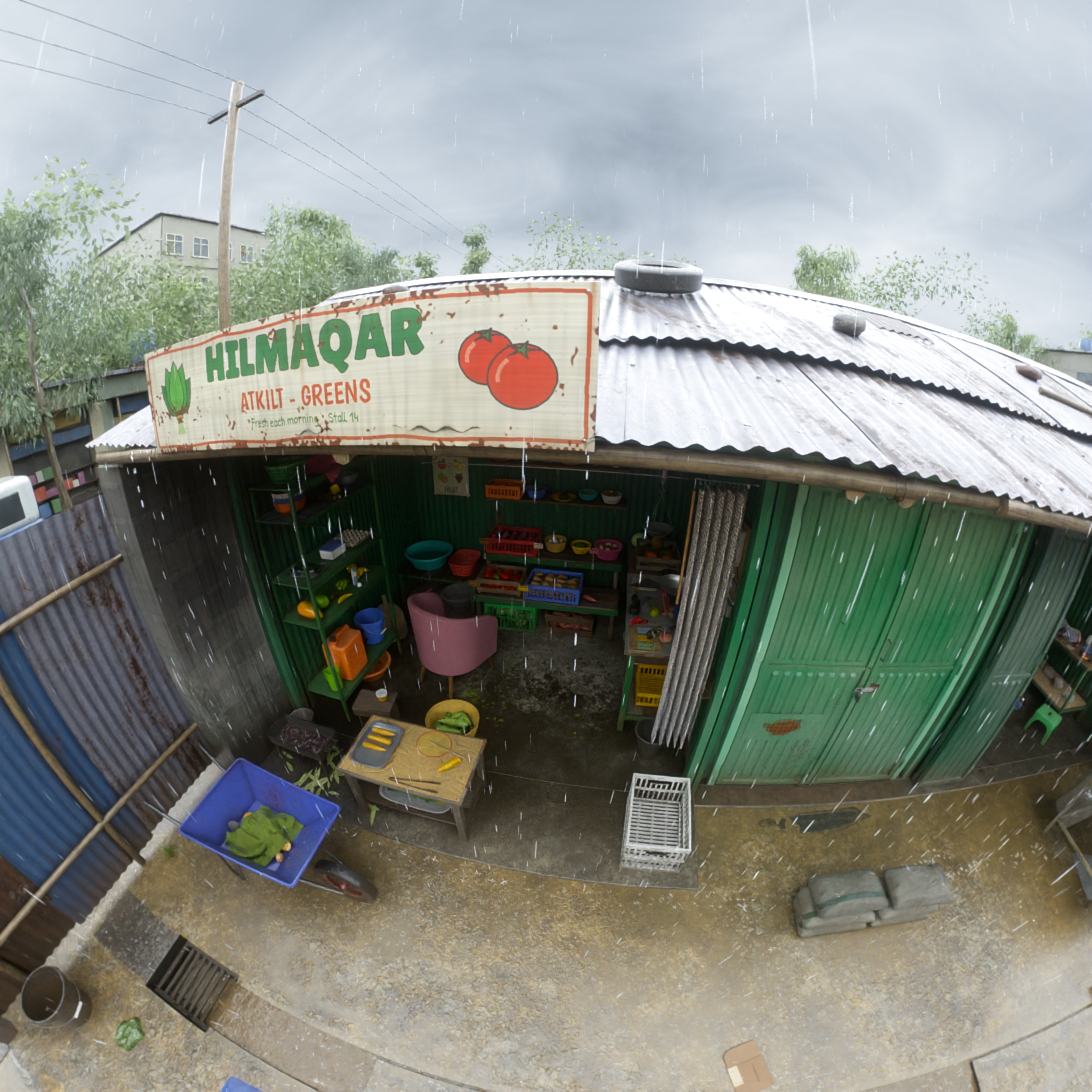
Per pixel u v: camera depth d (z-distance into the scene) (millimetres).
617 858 2141
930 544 1719
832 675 2115
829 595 1936
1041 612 1556
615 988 1418
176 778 2053
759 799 2433
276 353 1048
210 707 2150
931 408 1268
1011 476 862
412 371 1010
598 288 860
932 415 1196
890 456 930
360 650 3318
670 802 2474
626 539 4581
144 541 1696
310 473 2668
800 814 2281
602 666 3863
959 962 1013
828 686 2144
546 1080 984
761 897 1796
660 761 2835
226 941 1347
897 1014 918
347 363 1028
